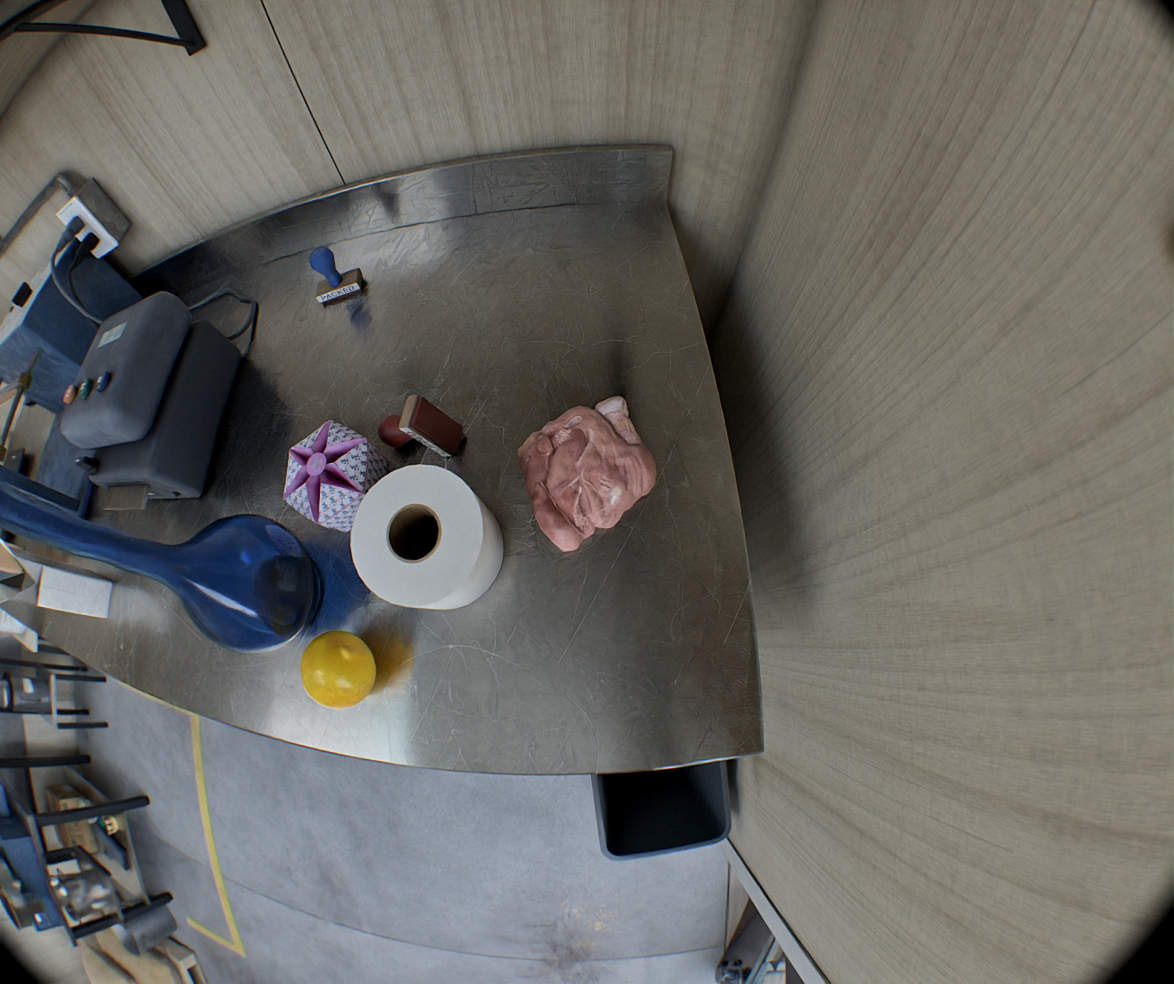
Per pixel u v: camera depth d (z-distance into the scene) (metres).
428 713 0.284
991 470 0.192
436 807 0.941
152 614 0.311
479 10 0.256
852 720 0.332
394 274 0.456
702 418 0.366
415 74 0.313
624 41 0.297
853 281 0.327
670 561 0.321
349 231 0.482
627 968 0.691
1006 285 0.159
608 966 0.699
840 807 0.314
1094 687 0.089
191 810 0.851
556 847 0.891
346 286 0.434
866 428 0.339
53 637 0.288
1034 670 0.137
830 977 0.190
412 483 0.283
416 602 0.253
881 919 0.178
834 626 0.393
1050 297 0.128
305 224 0.454
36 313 0.250
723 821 0.597
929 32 0.128
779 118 0.366
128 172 0.284
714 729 0.271
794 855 0.379
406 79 0.316
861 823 0.270
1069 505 0.129
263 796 0.918
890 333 0.288
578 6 0.260
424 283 0.446
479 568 0.272
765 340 0.548
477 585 0.287
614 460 0.332
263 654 0.300
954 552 0.227
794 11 0.237
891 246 0.263
